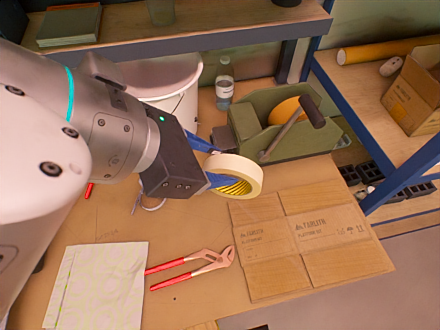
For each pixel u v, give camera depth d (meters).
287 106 0.718
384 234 1.487
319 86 1.203
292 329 1.307
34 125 0.121
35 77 0.168
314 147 0.771
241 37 0.598
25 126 0.117
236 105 0.733
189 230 0.691
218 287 0.612
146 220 0.707
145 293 0.605
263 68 1.038
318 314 1.344
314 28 0.623
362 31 1.000
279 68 0.977
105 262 0.640
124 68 0.764
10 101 0.125
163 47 0.573
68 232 0.687
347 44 1.035
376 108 0.819
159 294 0.603
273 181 0.778
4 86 0.134
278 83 1.024
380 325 1.318
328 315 1.342
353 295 1.395
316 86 1.198
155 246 0.667
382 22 0.986
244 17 0.618
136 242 0.662
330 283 0.612
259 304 0.592
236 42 0.605
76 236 0.681
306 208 0.720
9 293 0.125
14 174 0.093
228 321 1.325
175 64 0.813
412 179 0.664
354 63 0.933
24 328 0.565
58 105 0.176
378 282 1.433
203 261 0.646
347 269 0.629
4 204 0.086
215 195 0.751
